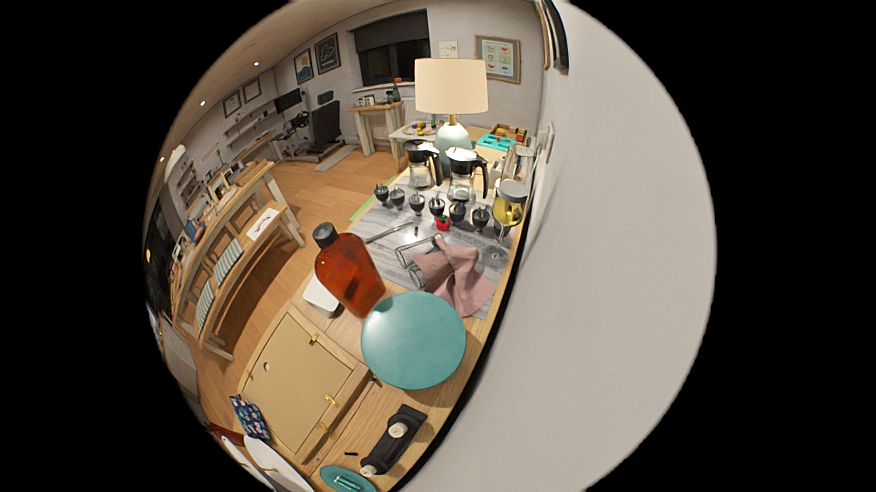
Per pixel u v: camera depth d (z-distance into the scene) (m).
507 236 0.490
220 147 1.754
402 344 0.270
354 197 1.950
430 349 0.264
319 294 0.400
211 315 0.708
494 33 0.917
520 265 0.458
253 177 1.081
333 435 0.228
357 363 0.315
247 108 1.875
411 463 0.200
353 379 0.296
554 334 0.110
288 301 0.394
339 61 1.650
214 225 0.825
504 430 0.090
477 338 0.350
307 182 2.296
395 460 0.199
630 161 0.053
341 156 2.617
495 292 0.403
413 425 0.225
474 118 1.872
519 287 0.352
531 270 0.292
